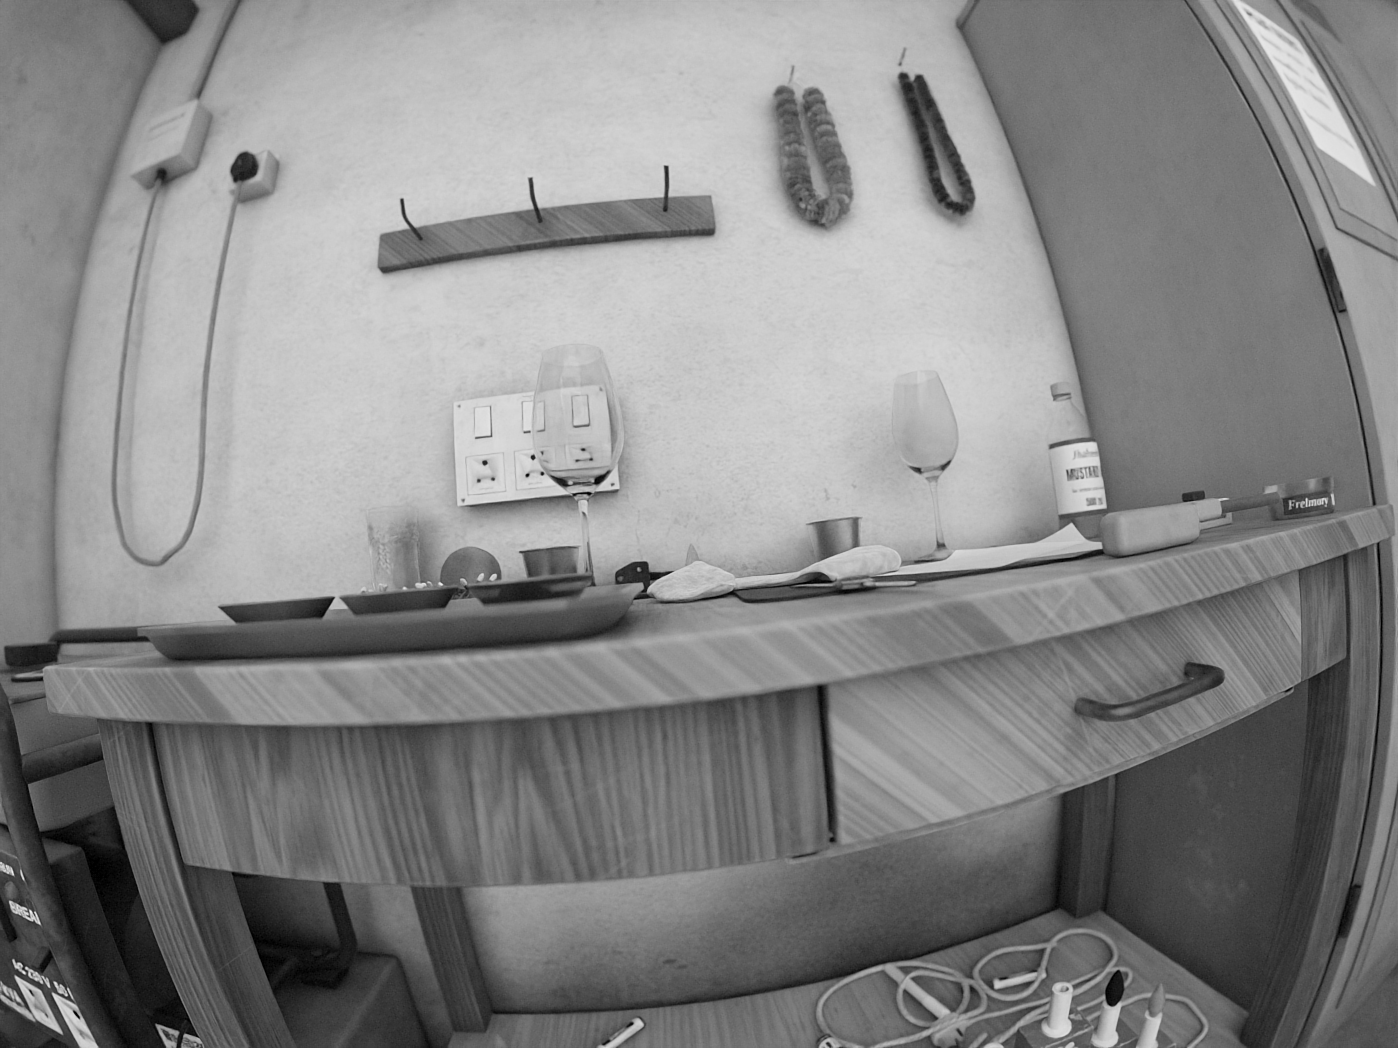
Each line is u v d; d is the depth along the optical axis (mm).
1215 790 556
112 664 232
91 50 547
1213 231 499
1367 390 342
